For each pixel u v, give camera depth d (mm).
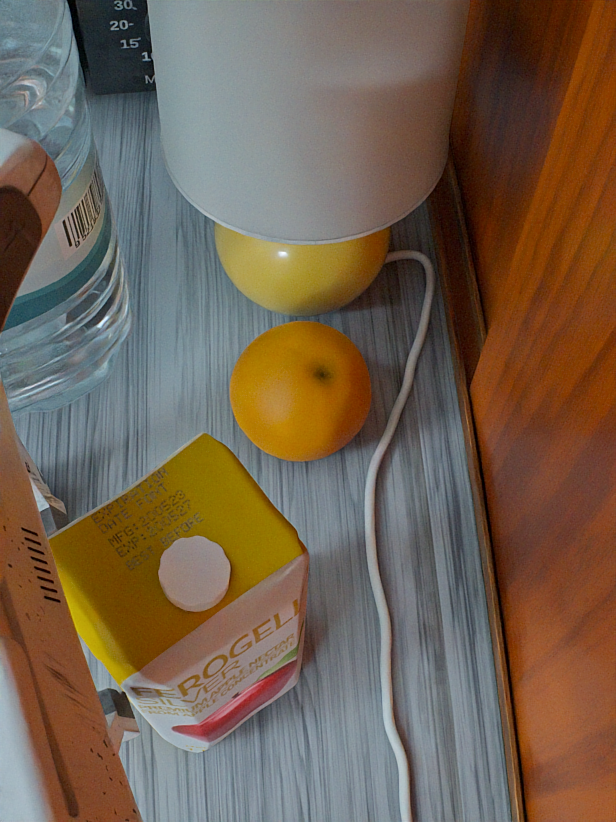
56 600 263
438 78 376
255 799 448
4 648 198
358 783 452
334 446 490
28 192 185
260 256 499
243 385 482
